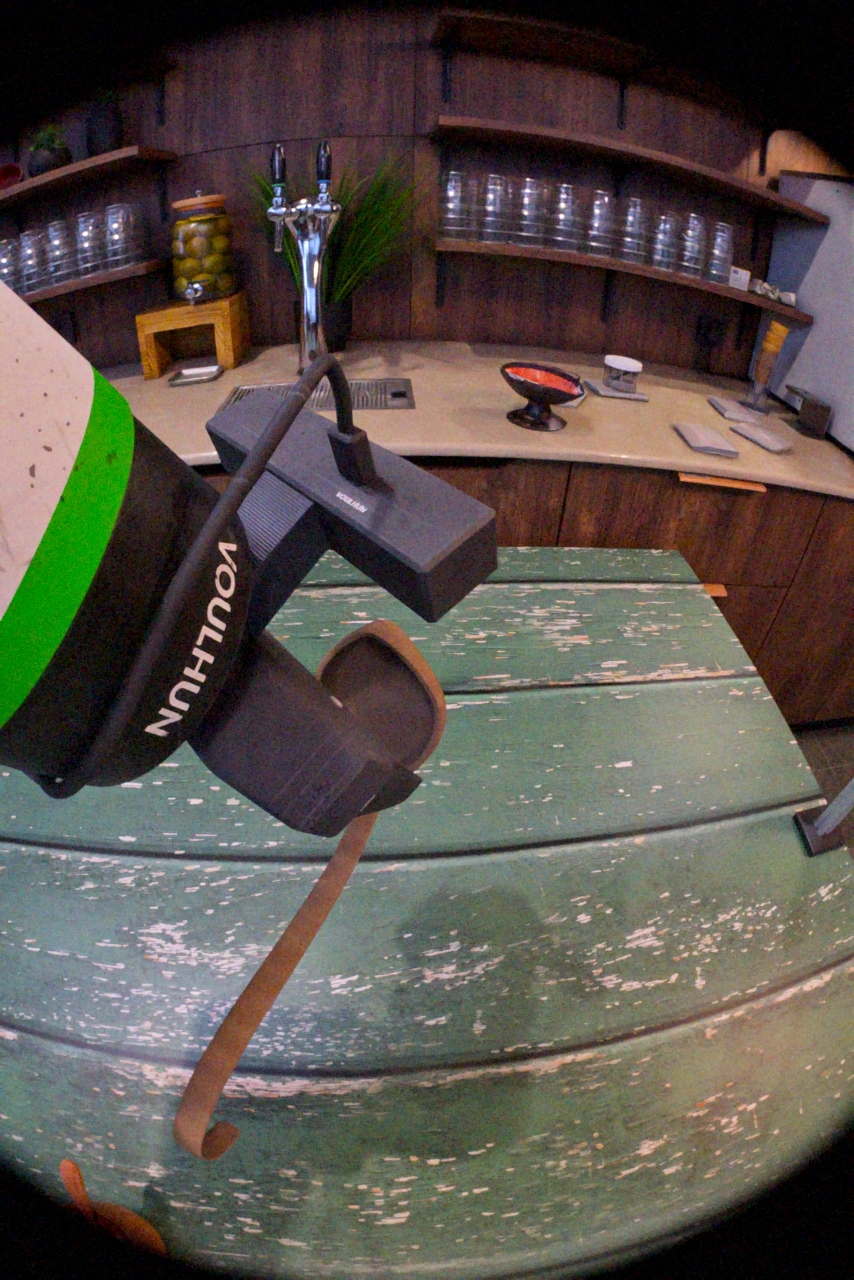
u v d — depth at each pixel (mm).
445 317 1374
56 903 477
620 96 872
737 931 468
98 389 100
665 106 874
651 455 889
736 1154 294
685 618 825
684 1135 321
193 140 950
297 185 1086
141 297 1251
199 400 1058
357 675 319
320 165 739
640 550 959
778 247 1092
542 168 1061
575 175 1069
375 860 544
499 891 520
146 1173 292
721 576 1086
